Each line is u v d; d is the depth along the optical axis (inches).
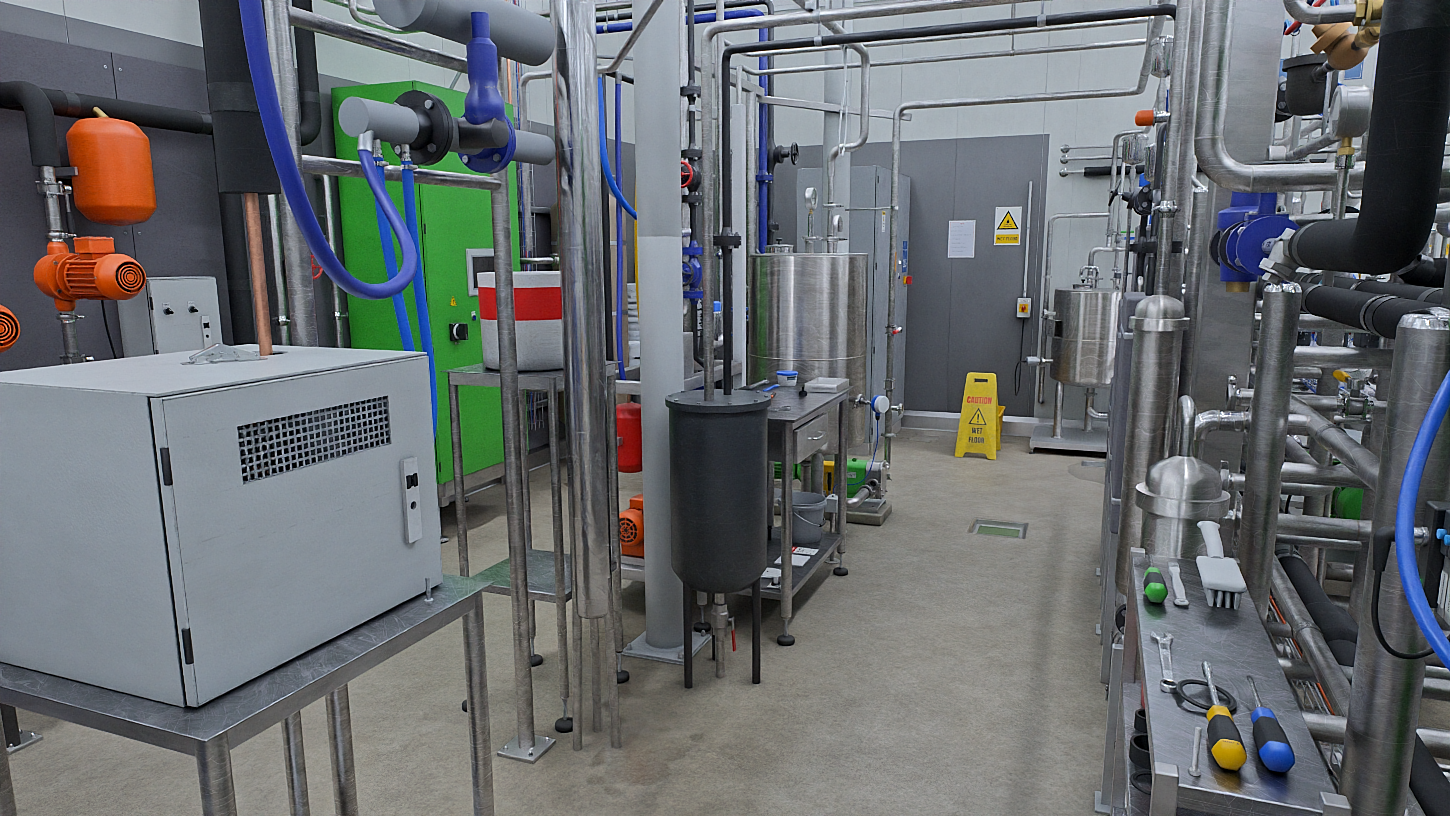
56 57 134.81
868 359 263.76
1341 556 125.73
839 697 124.19
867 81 168.95
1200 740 35.77
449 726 117.15
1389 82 36.87
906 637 143.29
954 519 205.73
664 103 123.55
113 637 50.95
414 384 63.75
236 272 159.11
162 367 56.97
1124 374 118.79
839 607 155.45
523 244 240.75
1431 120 36.26
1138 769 52.54
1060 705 121.69
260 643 53.02
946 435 298.61
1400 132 36.70
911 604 156.60
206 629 49.65
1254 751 37.64
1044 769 106.76
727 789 103.13
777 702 122.91
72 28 136.78
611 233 245.79
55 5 134.39
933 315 303.22
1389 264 38.65
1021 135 283.90
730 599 159.28
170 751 111.63
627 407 147.46
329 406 56.73
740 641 142.15
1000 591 162.32
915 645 140.37
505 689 126.98
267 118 46.85
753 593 125.91
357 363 58.88
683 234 159.81
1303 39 253.04
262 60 46.04
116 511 49.02
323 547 56.99
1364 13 62.09
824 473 207.99
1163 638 48.01
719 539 120.21
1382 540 31.53
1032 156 283.75
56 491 50.63
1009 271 292.00
